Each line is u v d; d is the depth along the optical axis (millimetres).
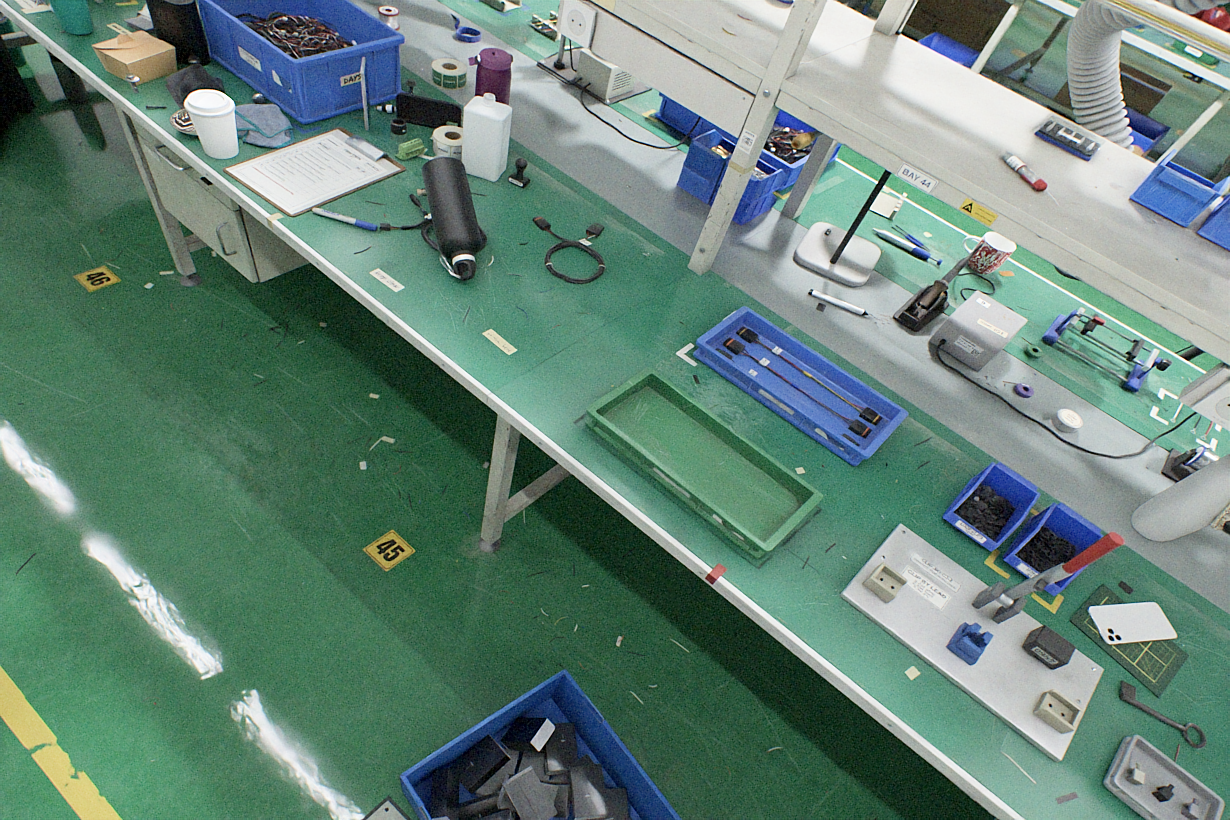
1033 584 1187
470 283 1562
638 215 1826
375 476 2122
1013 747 1160
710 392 1503
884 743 1930
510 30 2281
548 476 2040
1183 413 1762
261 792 1595
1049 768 1150
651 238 1778
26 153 2651
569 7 1515
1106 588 1386
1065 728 1159
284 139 1718
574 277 1638
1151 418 1727
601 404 1363
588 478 1323
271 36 1806
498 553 2049
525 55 2206
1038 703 1194
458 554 2024
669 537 1273
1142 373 1773
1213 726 1253
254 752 1639
